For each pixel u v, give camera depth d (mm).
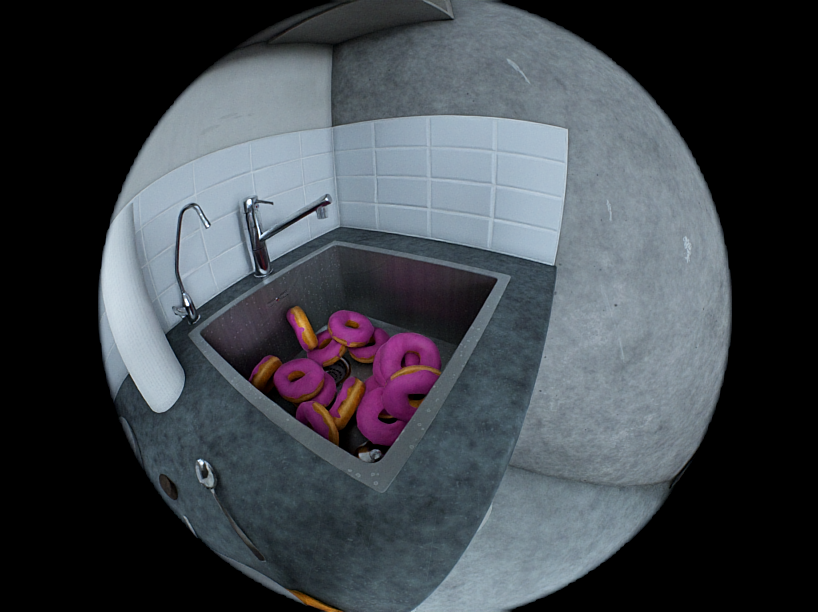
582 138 394
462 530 171
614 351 579
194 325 406
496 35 320
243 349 498
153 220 295
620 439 681
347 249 665
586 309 576
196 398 271
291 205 622
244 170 465
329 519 178
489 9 243
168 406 241
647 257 434
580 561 471
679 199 310
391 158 617
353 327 638
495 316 418
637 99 232
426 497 202
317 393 485
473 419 271
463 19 310
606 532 567
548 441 850
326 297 701
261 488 192
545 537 690
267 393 523
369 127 593
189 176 342
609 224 457
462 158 542
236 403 277
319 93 547
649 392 557
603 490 799
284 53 362
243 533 135
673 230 360
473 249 631
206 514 135
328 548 151
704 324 367
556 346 665
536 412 810
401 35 402
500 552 678
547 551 619
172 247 363
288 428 257
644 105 227
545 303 444
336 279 719
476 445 245
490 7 232
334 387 527
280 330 585
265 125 462
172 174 298
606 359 602
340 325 579
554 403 756
